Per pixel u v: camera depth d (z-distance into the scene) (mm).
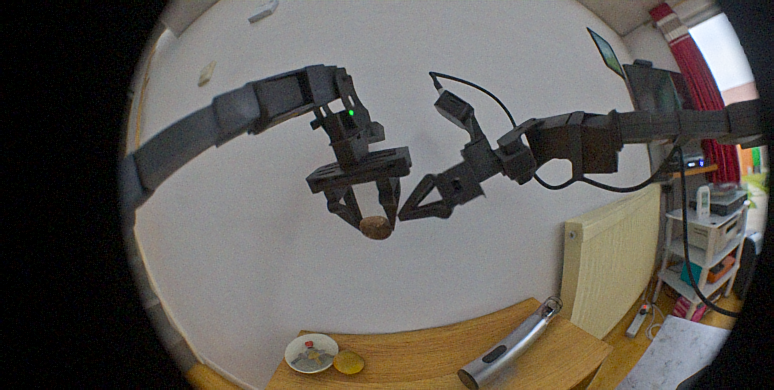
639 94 620
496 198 395
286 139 301
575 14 649
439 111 240
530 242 408
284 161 297
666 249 474
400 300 329
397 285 332
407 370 201
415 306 335
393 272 333
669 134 74
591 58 589
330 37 334
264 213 275
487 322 329
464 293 361
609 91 594
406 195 352
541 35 503
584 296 349
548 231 423
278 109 106
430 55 389
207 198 218
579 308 339
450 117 230
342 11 344
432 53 391
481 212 384
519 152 189
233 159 256
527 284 399
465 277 365
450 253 362
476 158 219
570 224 388
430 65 387
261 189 277
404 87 369
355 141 210
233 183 253
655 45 583
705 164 323
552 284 419
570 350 177
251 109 76
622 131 115
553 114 461
